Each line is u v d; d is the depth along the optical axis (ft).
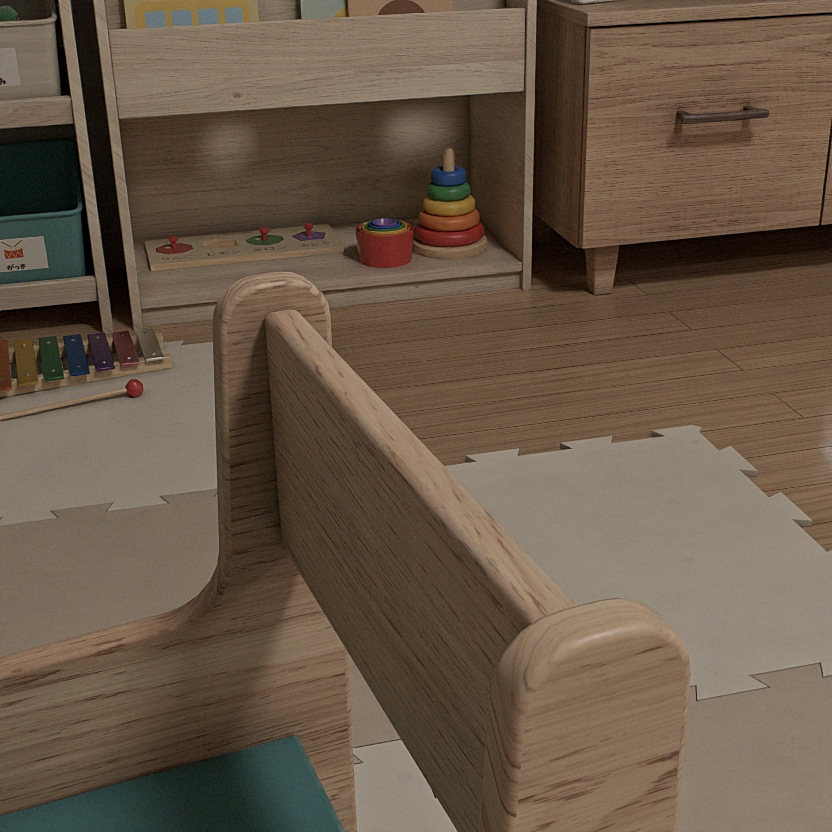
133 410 5.010
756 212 6.029
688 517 4.146
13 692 1.860
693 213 5.948
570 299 6.158
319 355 1.618
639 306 6.048
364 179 6.846
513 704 0.980
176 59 5.454
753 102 5.790
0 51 5.251
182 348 5.605
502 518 4.165
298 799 1.944
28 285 5.682
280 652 2.017
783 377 5.239
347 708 2.115
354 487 1.496
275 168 6.703
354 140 6.744
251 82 5.571
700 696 3.294
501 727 1.000
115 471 4.531
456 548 1.207
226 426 1.825
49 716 1.900
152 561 3.964
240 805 1.934
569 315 5.956
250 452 1.855
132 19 5.558
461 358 5.500
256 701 2.037
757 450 4.635
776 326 5.771
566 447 4.650
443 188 6.261
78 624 3.655
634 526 4.100
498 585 1.129
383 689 1.536
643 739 1.041
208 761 2.028
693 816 2.896
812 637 3.522
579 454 4.578
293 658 2.032
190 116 6.486
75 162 6.002
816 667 3.396
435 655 1.325
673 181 5.854
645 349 5.551
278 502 1.907
